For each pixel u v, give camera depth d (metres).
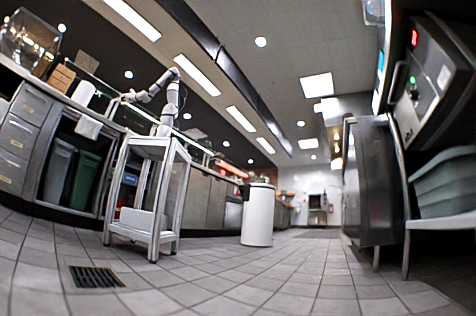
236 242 1.856
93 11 1.340
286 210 4.894
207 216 1.960
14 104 0.373
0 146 0.302
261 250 1.459
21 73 0.364
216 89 3.314
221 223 2.177
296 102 3.494
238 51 2.421
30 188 0.498
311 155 6.178
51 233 0.472
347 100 2.890
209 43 1.931
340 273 0.701
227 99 3.648
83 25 1.503
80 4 1.111
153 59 2.555
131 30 1.896
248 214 1.756
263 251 1.414
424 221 0.337
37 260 0.217
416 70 0.335
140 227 0.772
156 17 1.760
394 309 0.244
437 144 0.448
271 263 0.994
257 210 1.731
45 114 0.603
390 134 0.745
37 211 0.554
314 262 0.997
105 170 1.031
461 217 0.158
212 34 1.999
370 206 0.702
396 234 0.579
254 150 6.258
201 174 1.954
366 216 0.699
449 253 0.436
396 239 0.570
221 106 3.912
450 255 0.401
